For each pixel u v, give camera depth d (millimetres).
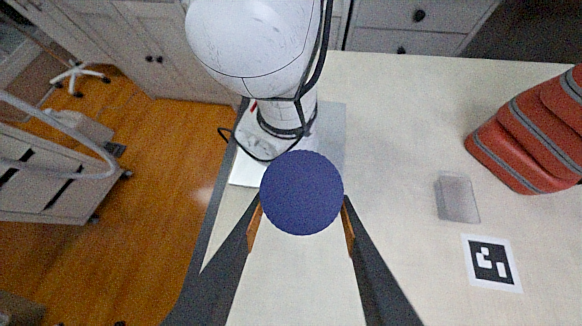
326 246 410
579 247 393
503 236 406
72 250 1088
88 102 1542
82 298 991
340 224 427
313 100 318
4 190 772
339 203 102
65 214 986
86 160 1005
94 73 1548
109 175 1014
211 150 1321
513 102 383
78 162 976
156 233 1110
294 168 107
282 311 367
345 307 366
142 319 946
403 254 399
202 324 57
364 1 662
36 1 1085
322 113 532
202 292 65
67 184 1023
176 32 949
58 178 920
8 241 1121
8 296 975
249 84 151
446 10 649
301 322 359
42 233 1133
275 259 403
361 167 481
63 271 1046
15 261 1076
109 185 1151
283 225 102
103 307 972
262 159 446
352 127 530
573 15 783
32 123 1474
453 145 496
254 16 117
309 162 107
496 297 364
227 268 74
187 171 1263
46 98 1566
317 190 104
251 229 99
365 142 509
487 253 394
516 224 414
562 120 330
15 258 1082
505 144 406
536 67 595
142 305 970
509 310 355
